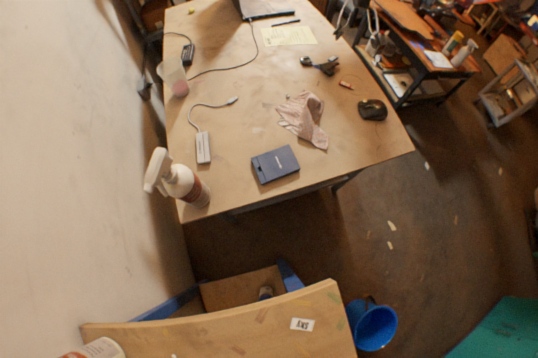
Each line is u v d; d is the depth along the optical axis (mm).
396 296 1066
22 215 236
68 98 437
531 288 868
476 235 1140
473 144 1384
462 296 1006
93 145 559
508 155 1355
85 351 195
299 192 974
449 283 1053
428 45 916
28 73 258
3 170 199
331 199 1264
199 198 452
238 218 1240
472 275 1046
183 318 320
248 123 584
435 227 1185
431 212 1218
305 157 552
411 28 862
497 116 1277
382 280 1105
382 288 1089
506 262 1029
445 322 961
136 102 972
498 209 1188
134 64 990
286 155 538
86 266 395
